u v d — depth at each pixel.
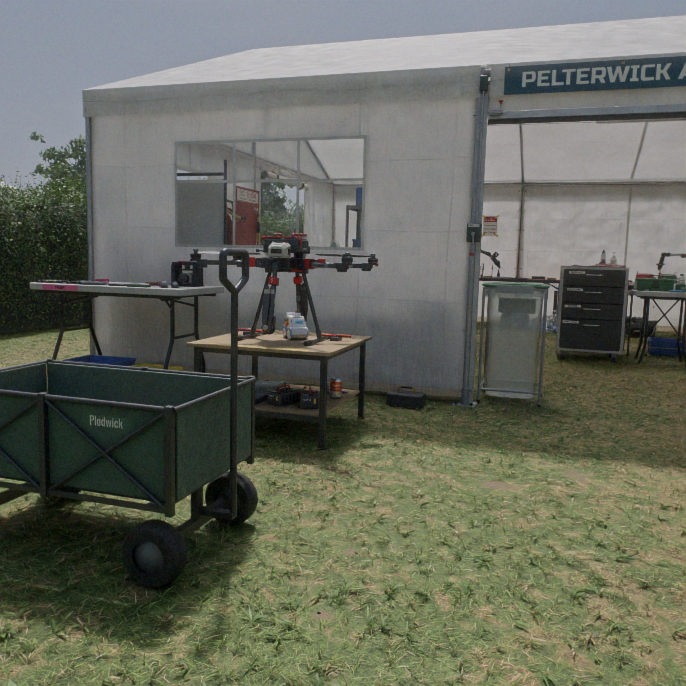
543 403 4.571
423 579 1.999
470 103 4.266
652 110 3.942
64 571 1.991
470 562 2.121
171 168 4.978
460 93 4.244
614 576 2.050
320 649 1.598
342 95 4.480
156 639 1.627
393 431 3.719
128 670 1.526
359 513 2.506
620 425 3.985
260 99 4.665
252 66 5.833
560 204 9.772
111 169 5.137
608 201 9.571
